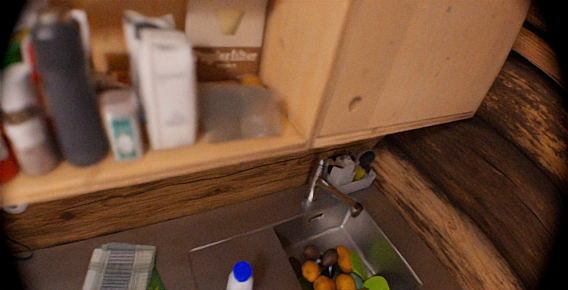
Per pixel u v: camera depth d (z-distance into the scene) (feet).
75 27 0.724
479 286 2.531
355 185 3.494
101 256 2.185
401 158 3.522
